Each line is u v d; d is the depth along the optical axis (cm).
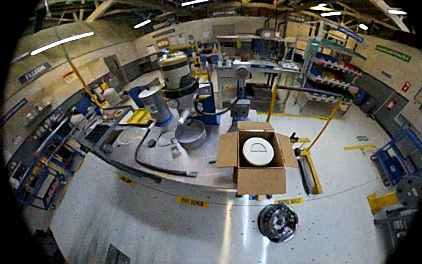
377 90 124.3
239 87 54.7
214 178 45.0
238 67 46.2
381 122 119.3
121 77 451.6
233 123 70.3
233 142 34.4
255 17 359.5
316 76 134.1
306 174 96.2
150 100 58.3
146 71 637.7
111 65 368.2
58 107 149.5
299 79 186.6
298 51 169.2
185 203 95.5
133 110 93.7
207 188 57.5
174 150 54.3
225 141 36.3
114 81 258.2
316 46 106.7
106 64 336.7
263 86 241.4
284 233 55.6
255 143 35.1
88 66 246.6
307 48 117.1
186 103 41.2
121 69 438.8
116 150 58.1
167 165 50.6
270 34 129.6
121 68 437.1
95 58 268.4
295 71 131.8
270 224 64.2
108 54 330.0
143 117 83.6
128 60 470.0
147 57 557.2
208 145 58.9
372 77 133.5
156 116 67.8
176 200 97.6
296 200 84.5
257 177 25.3
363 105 172.6
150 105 60.5
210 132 65.9
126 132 71.5
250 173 26.0
